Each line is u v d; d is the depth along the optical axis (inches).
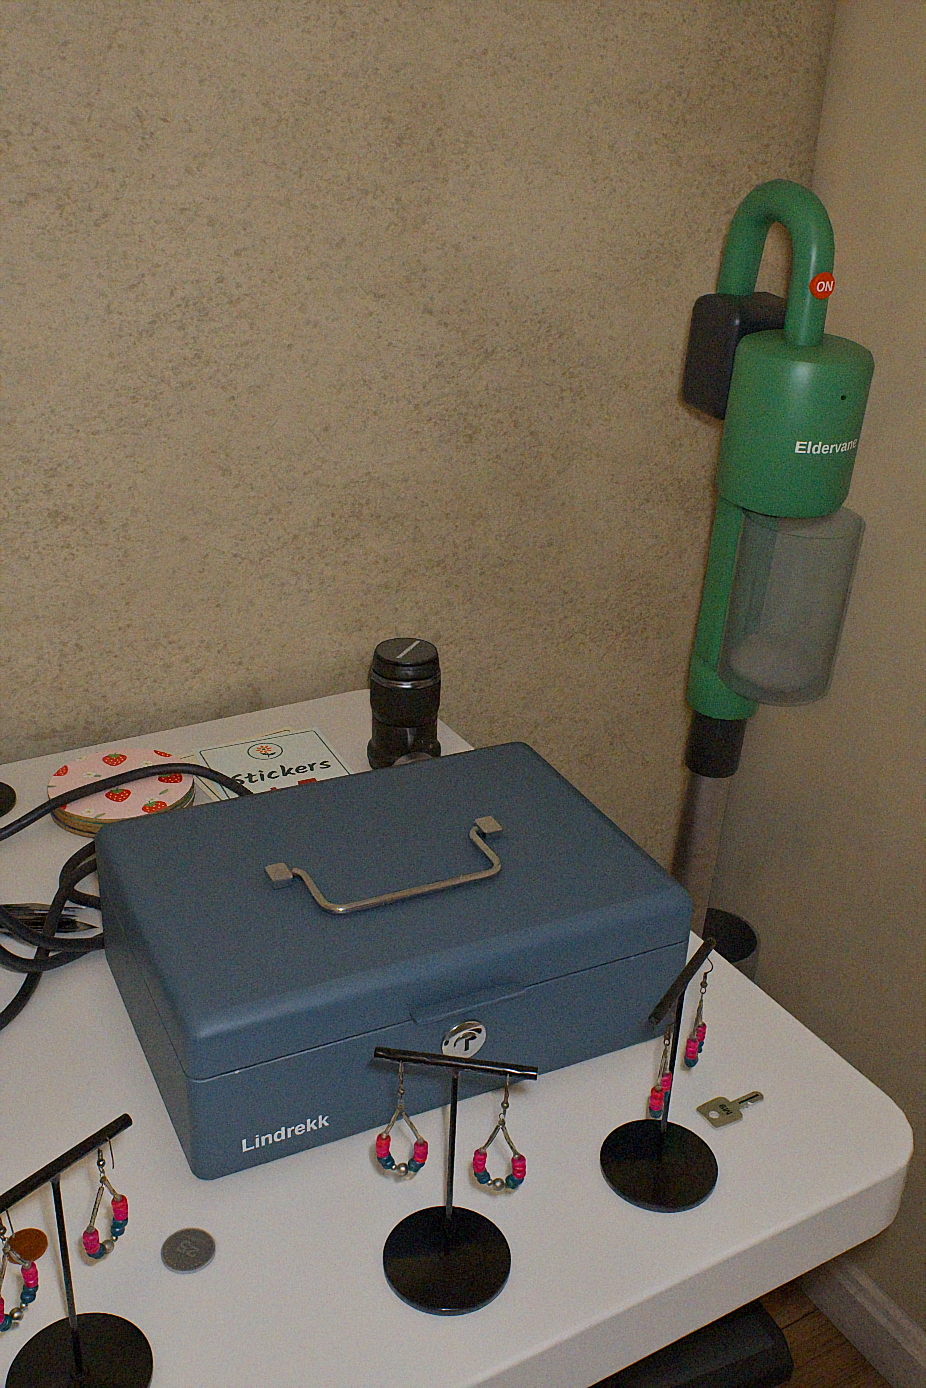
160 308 37.14
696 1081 28.27
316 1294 23.11
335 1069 25.44
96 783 36.51
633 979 28.20
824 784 52.20
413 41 37.77
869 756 49.81
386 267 40.07
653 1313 23.71
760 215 37.13
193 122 35.63
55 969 30.78
